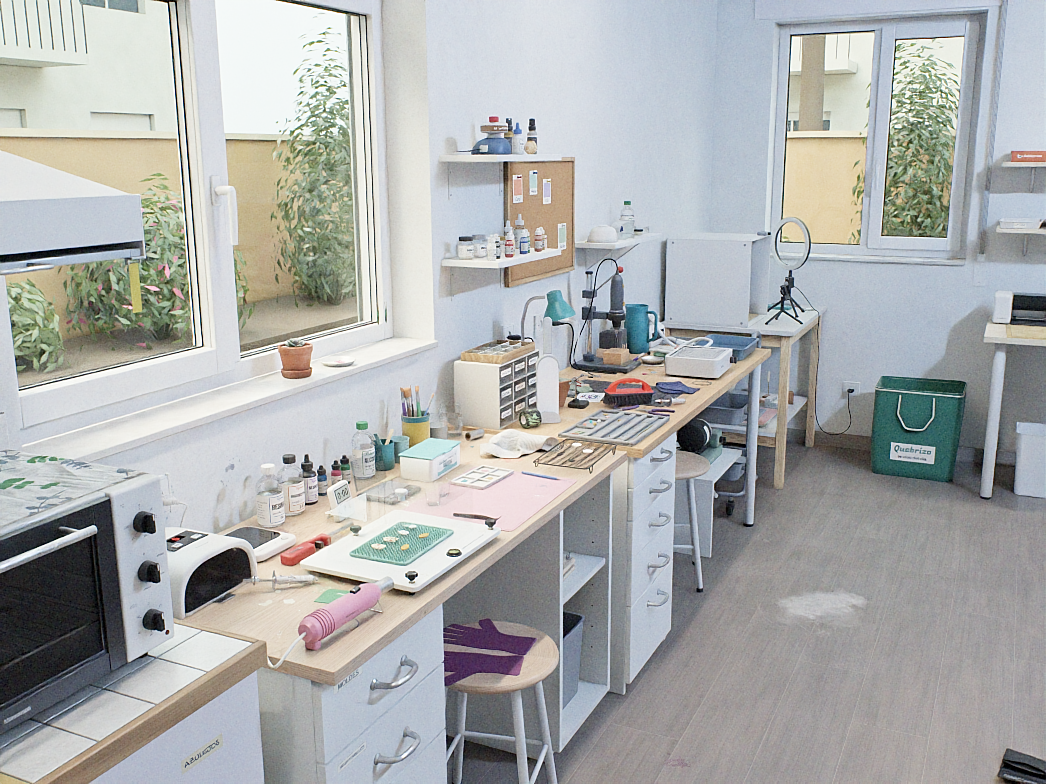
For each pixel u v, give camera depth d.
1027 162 4.630
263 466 2.216
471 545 2.060
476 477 2.553
